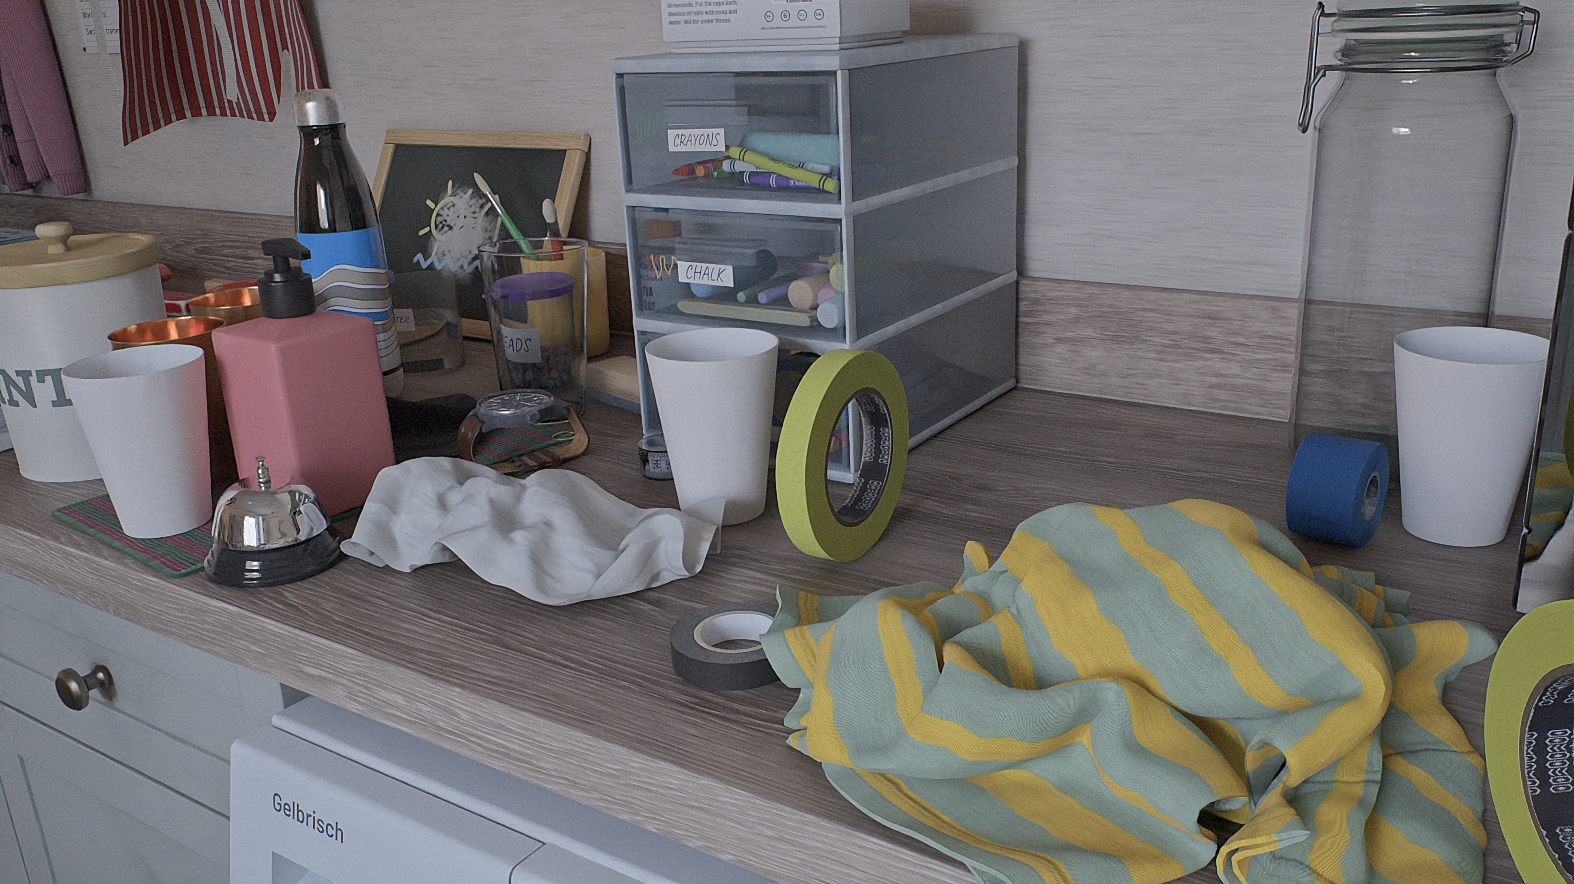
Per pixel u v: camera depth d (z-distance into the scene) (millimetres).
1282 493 848
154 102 1608
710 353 873
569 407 959
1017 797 538
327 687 727
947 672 530
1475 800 521
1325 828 487
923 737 521
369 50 1465
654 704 633
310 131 1061
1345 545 767
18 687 1030
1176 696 541
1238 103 956
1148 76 987
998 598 600
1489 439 725
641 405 988
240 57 1570
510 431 1044
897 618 549
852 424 882
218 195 1710
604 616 726
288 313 857
